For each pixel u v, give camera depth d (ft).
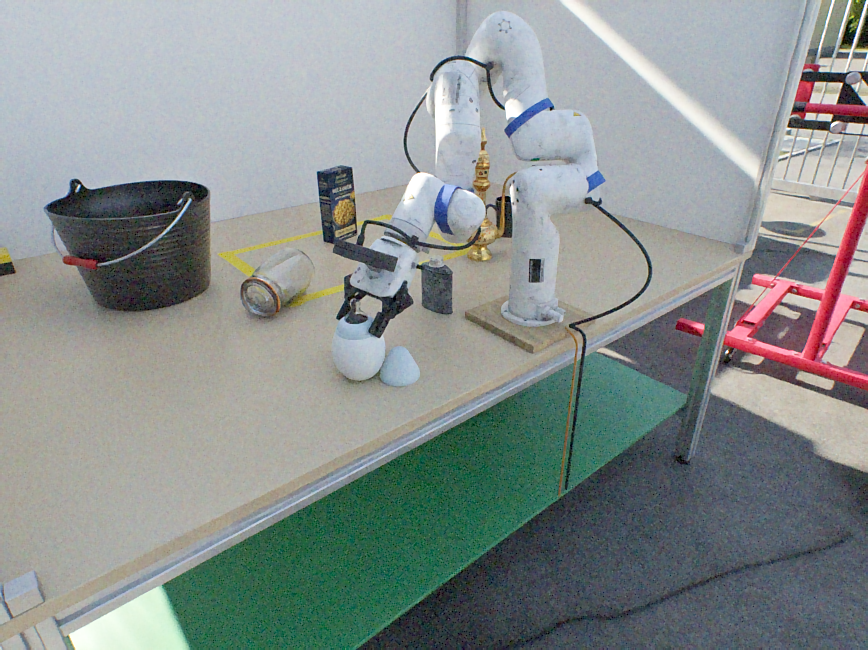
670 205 5.737
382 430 2.879
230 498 2.465
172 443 2.797
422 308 4.151
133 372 3.383
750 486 6.023
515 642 4.495
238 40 5.605
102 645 3.702
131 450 2.753
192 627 3.804
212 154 5.818
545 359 3.599
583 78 6.090
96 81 4.986
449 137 3.337
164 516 2.377
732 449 6.553
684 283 4.548
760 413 7.167
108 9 4.868
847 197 15.262
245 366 3.438
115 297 4.037
